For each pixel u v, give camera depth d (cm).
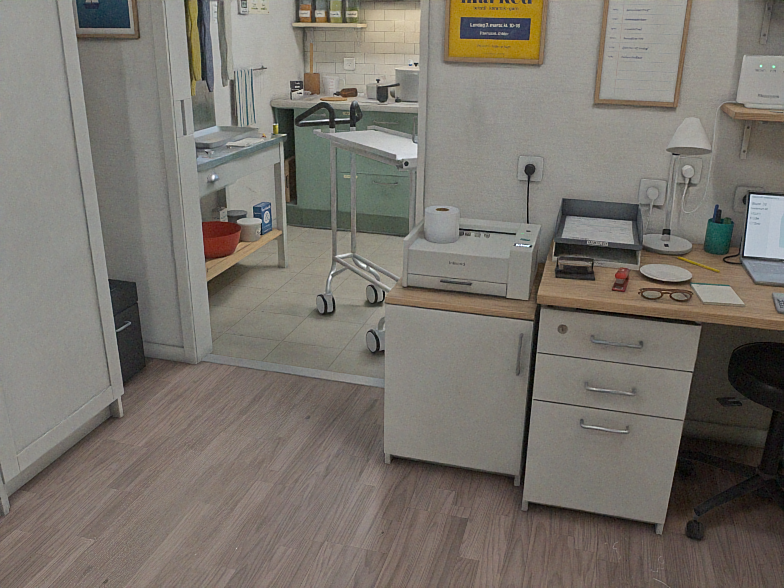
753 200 217.1
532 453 210.8
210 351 321.6
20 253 209.1
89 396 247.1
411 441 235.4
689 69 220.9
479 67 237.7
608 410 199.9
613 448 203.2
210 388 291.1
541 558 201.2
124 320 286.8
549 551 203.9
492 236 236.0
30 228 211.9
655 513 206.8
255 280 412.1
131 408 275.0
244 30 437.9
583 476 208.9
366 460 245.3
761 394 195.3
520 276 215.8
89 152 232.4
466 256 218.2
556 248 227.8
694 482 235.6
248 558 199.4
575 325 193.6
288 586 189.7
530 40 229.9
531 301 218.1
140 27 265.1
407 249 222.7
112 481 231.3
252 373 304.1
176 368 307.2
